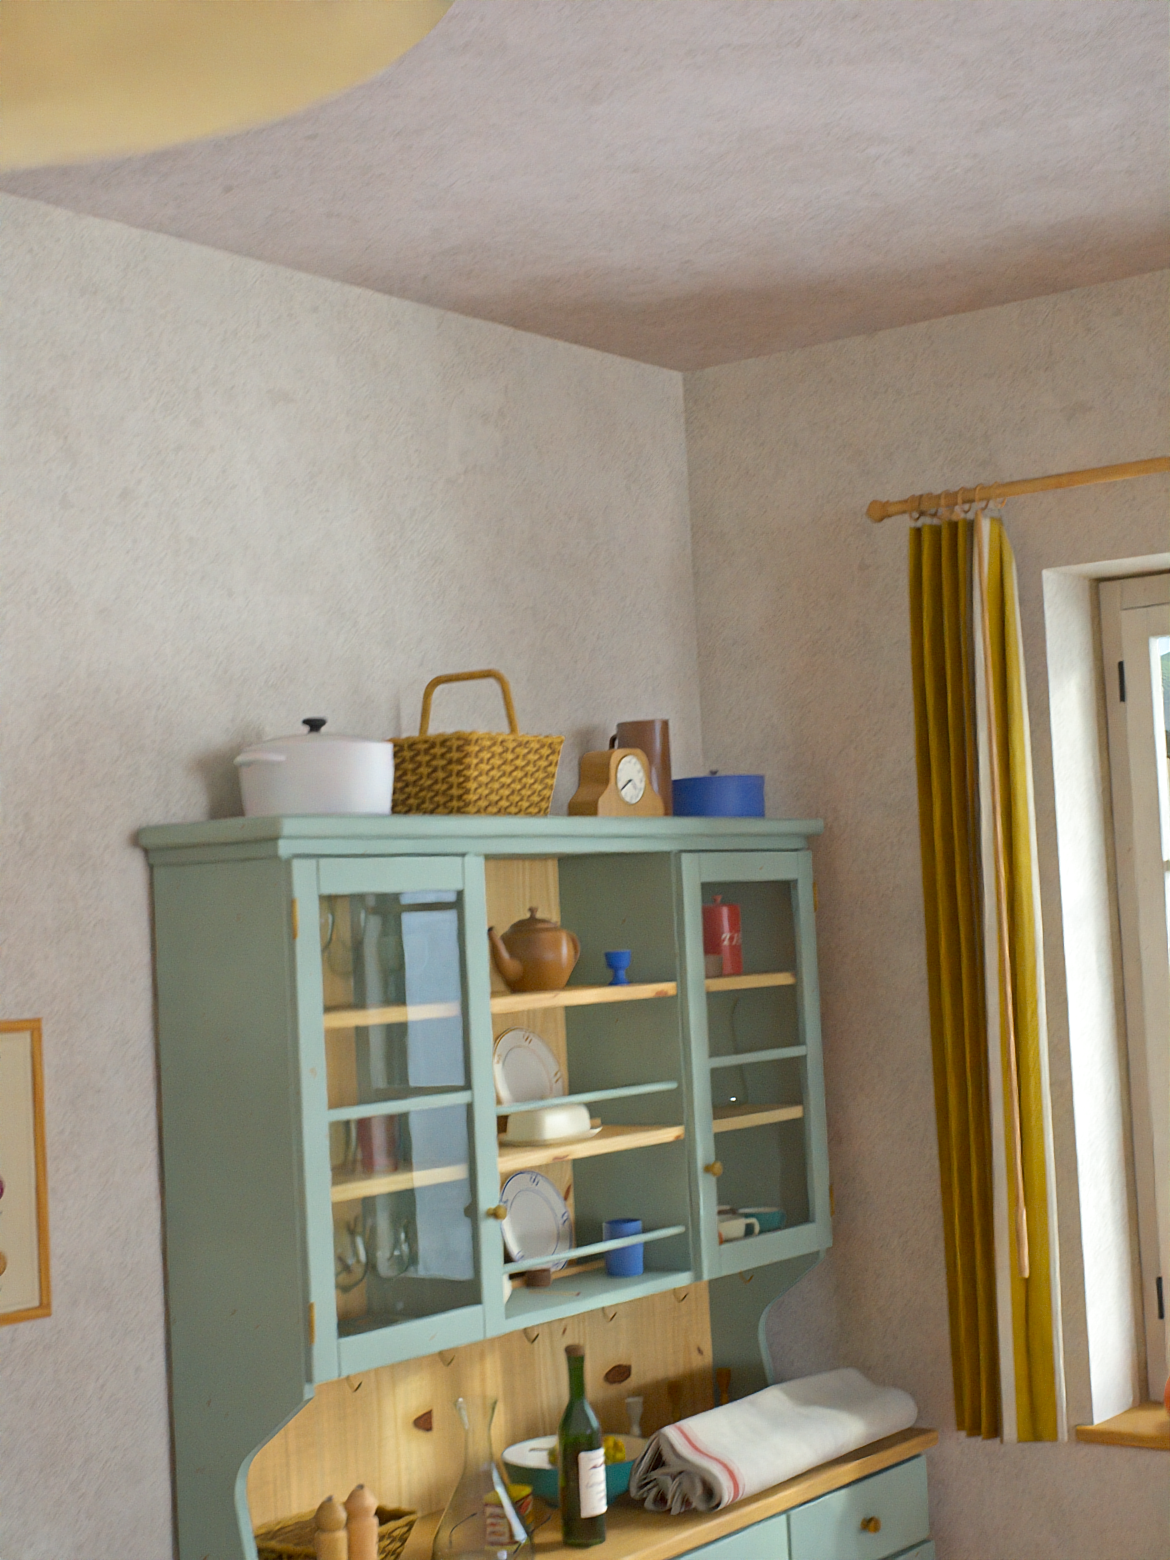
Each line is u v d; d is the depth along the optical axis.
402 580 4.285
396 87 3.250
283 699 4.020
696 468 5.026
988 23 3.121
